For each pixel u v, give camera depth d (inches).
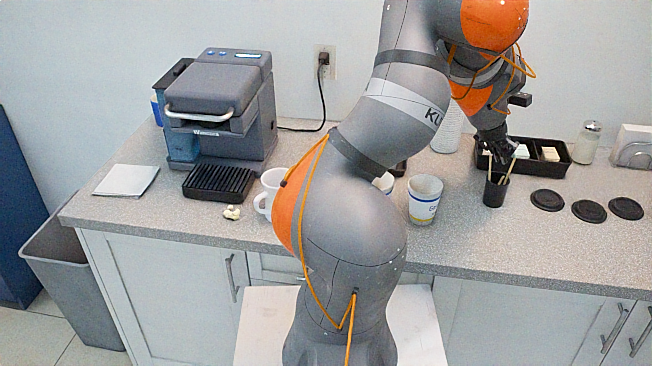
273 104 58.47
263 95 54.16
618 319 46.09
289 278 53.22
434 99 29.76
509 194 54.17
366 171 31.58
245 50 55.50
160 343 66.60
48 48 68.59
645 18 52.28
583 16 53.45
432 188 50.19
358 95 64.33
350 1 57.31
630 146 56.47
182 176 57.16
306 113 67.35
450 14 29.70
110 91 71.07
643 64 55.20
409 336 42.37
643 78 56.13
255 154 56.67
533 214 51.46
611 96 58.13
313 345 35.34
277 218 32.29
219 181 53.56
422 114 29.65
